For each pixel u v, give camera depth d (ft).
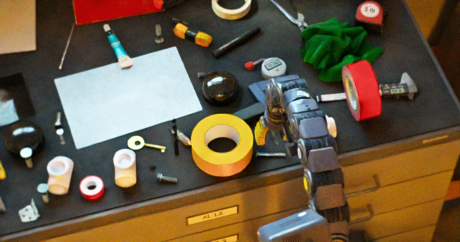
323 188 5.501
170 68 7.621
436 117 7.347
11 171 7.077
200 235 7.478
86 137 7.241
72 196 6.952
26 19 7.915
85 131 7.273
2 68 7.633
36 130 7.114
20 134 7.064
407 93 7.428
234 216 7.392
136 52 7.725
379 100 7.048
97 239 7.100
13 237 6.779
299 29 7.861
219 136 7.237
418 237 8.584
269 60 7.572
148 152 7.170
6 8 7.984
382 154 7.298
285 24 7.892
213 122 7.130
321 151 5.547
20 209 6.892
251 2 8.033
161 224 7.185
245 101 7.440
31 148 7.065
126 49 7.743
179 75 7.581
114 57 7.696
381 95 7.447
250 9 7.988
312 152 5.539
